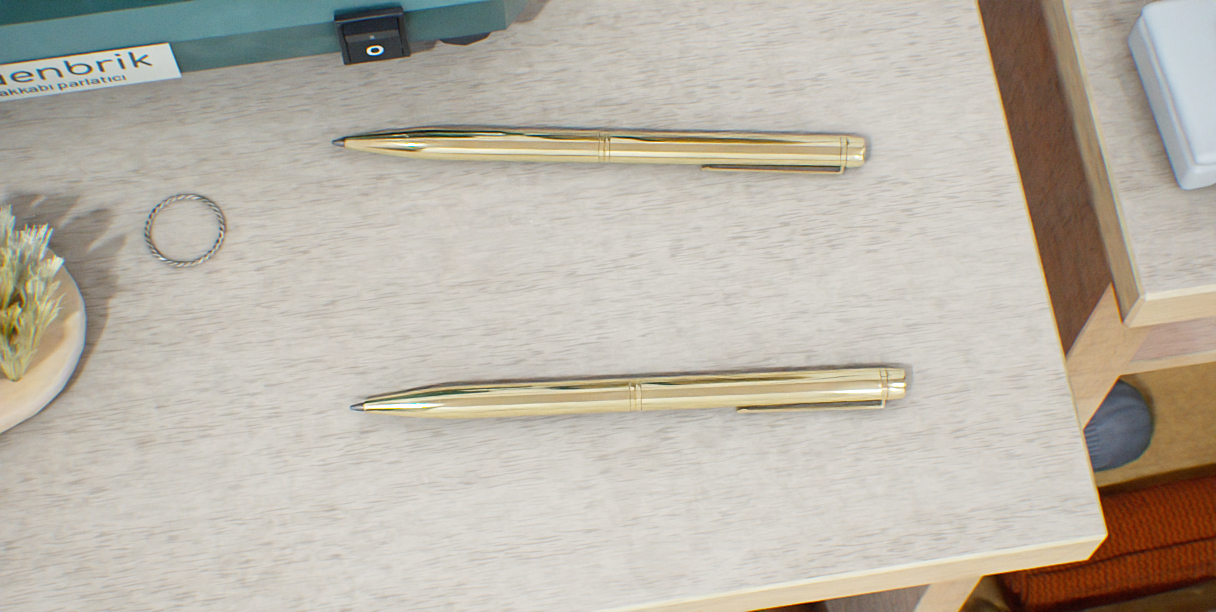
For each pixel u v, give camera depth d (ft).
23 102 1.860
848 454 1.758
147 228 1.816
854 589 1.769
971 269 1.816
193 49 1.776
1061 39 2.157
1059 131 2.270
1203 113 1.998
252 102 1.862
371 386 1.774
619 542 1.731
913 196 1.839
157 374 1.776
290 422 1.762
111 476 1.745
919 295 1.807
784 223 1.829
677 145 1.824
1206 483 4.565
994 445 1.762
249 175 1.838
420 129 1.830
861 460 1.757
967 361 1.787
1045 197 2.361
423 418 1.765
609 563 1.725
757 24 1.894
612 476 1.750
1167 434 4.786
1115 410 4.613
